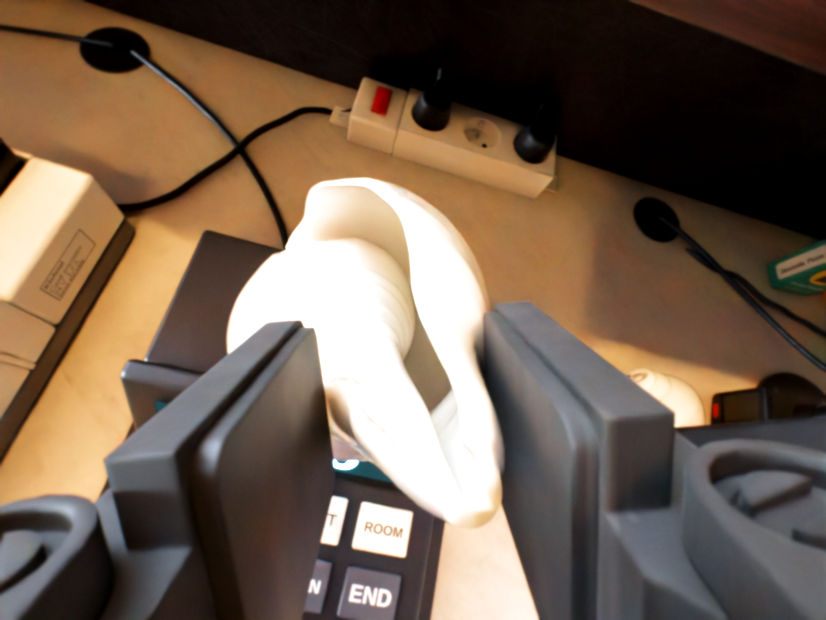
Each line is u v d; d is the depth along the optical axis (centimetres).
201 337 26.7
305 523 5.4
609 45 38.0
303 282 10.3
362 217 13.1
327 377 7.5
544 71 41.5
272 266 11.7
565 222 47.5
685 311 46.6
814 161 45.0
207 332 26.9
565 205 48.4
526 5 36.3
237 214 39.4
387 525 28.3
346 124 45.5
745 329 47.5
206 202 39.1
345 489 29.0
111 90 41.2
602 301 44.7
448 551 33.0
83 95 40.4
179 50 44.6
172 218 37.9
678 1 15.3
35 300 27.4
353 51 43.6
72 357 32.3
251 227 39.2
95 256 31.9
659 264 48.2
